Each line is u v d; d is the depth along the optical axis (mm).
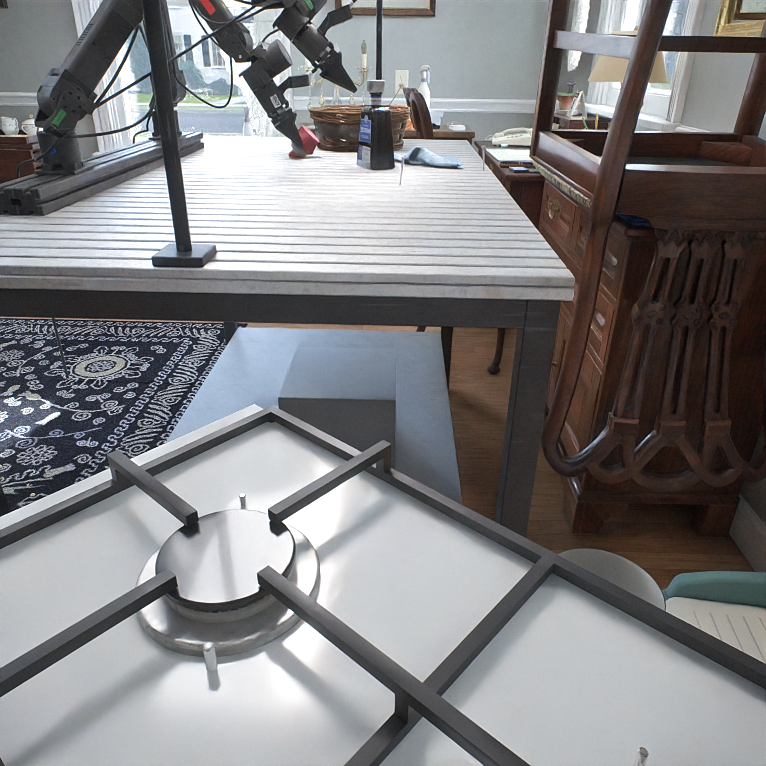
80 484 399
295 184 1210
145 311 746
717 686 274
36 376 2382
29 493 1742
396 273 710
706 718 261
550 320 735
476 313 734
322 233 869
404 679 244
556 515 1692
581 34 1271
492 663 283
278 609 302
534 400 784
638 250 1297
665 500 1572
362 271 714
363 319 742
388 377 1453
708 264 1228
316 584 318
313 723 257
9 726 254
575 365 1329
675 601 1298
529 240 852
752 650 1191
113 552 344
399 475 394
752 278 1318
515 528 878
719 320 1280
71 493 390
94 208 996
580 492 1577
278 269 717
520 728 256
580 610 311
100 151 3434
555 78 1461
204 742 249
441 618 306
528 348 752
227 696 267
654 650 291
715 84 1783
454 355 2610
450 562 340
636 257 1304
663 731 255
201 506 380
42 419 2099
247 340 2146
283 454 432
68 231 866
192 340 2702
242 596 291
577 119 2613
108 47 1028
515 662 284
